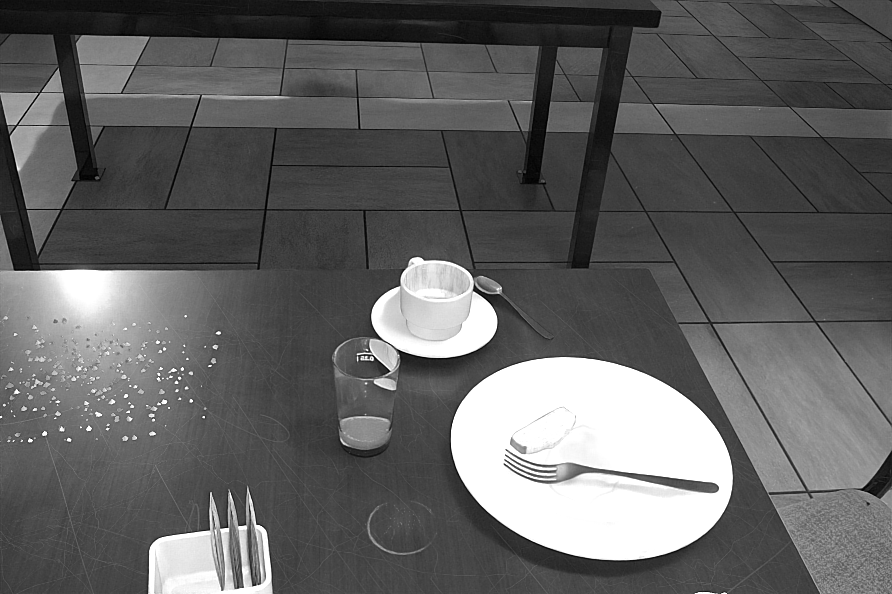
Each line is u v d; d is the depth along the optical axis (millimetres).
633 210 2871
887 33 4643
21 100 3286
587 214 2313
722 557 774
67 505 776
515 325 1040
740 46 4354
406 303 974
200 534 692
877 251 2754
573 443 872
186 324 1001
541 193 2927
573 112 3515
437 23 1994
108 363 937
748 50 4311
